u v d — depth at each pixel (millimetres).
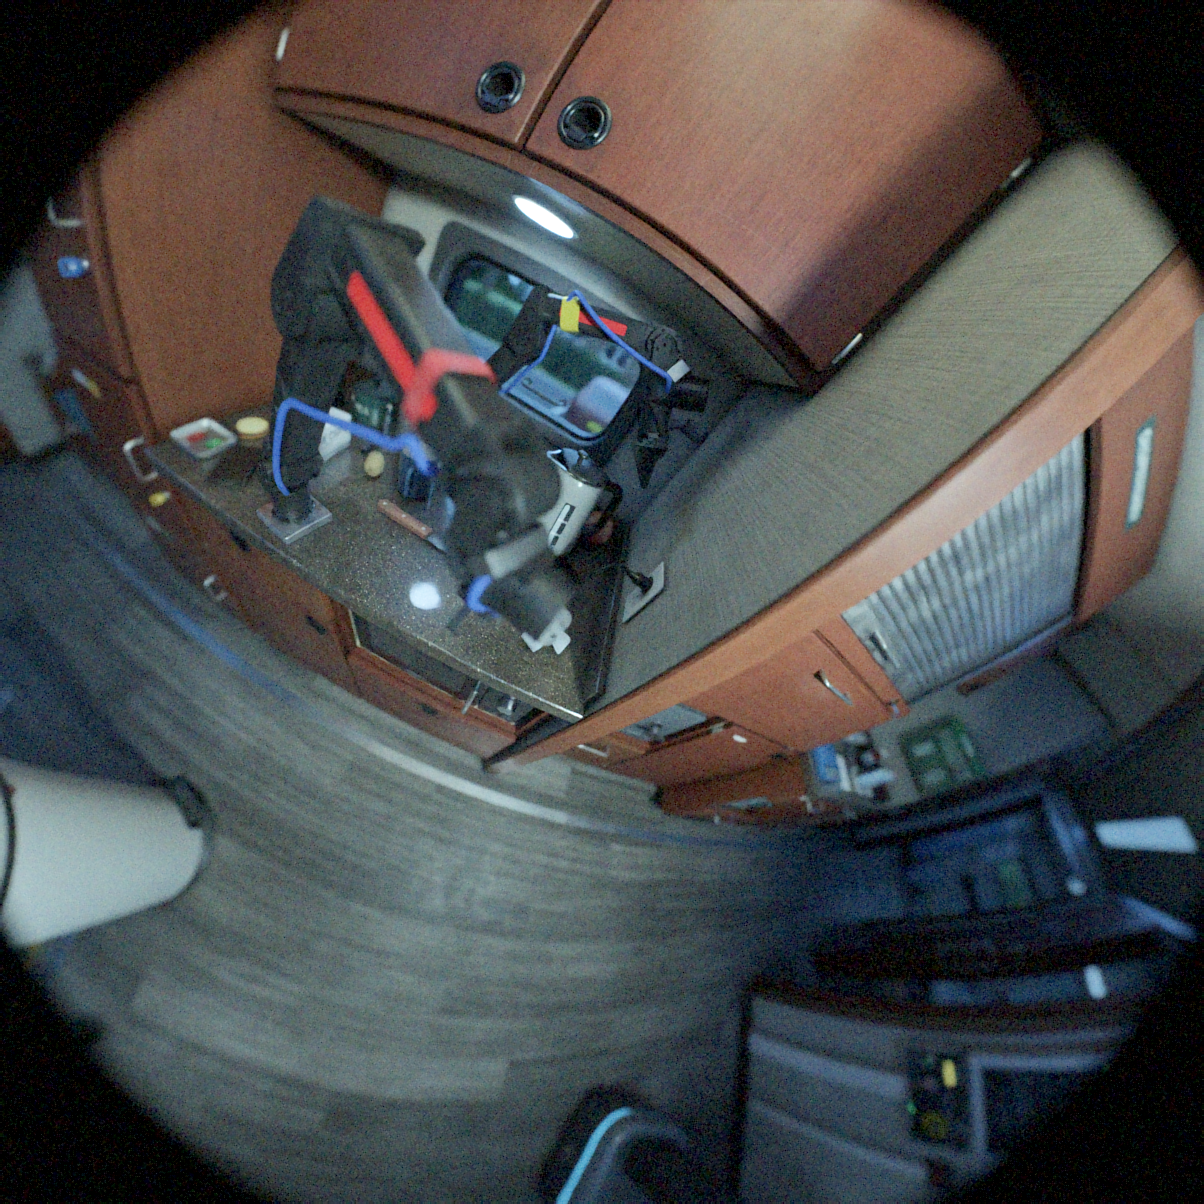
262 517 301
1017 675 701
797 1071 430
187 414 243
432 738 1018
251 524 295
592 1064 491
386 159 207
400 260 112
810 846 1813
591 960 777
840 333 237
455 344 145
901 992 670
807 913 1382
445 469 174
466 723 703
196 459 258
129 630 427
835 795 800
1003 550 279
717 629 301
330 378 189
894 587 389
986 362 104
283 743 679
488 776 1058
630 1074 492
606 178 169
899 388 184
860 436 217
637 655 432
